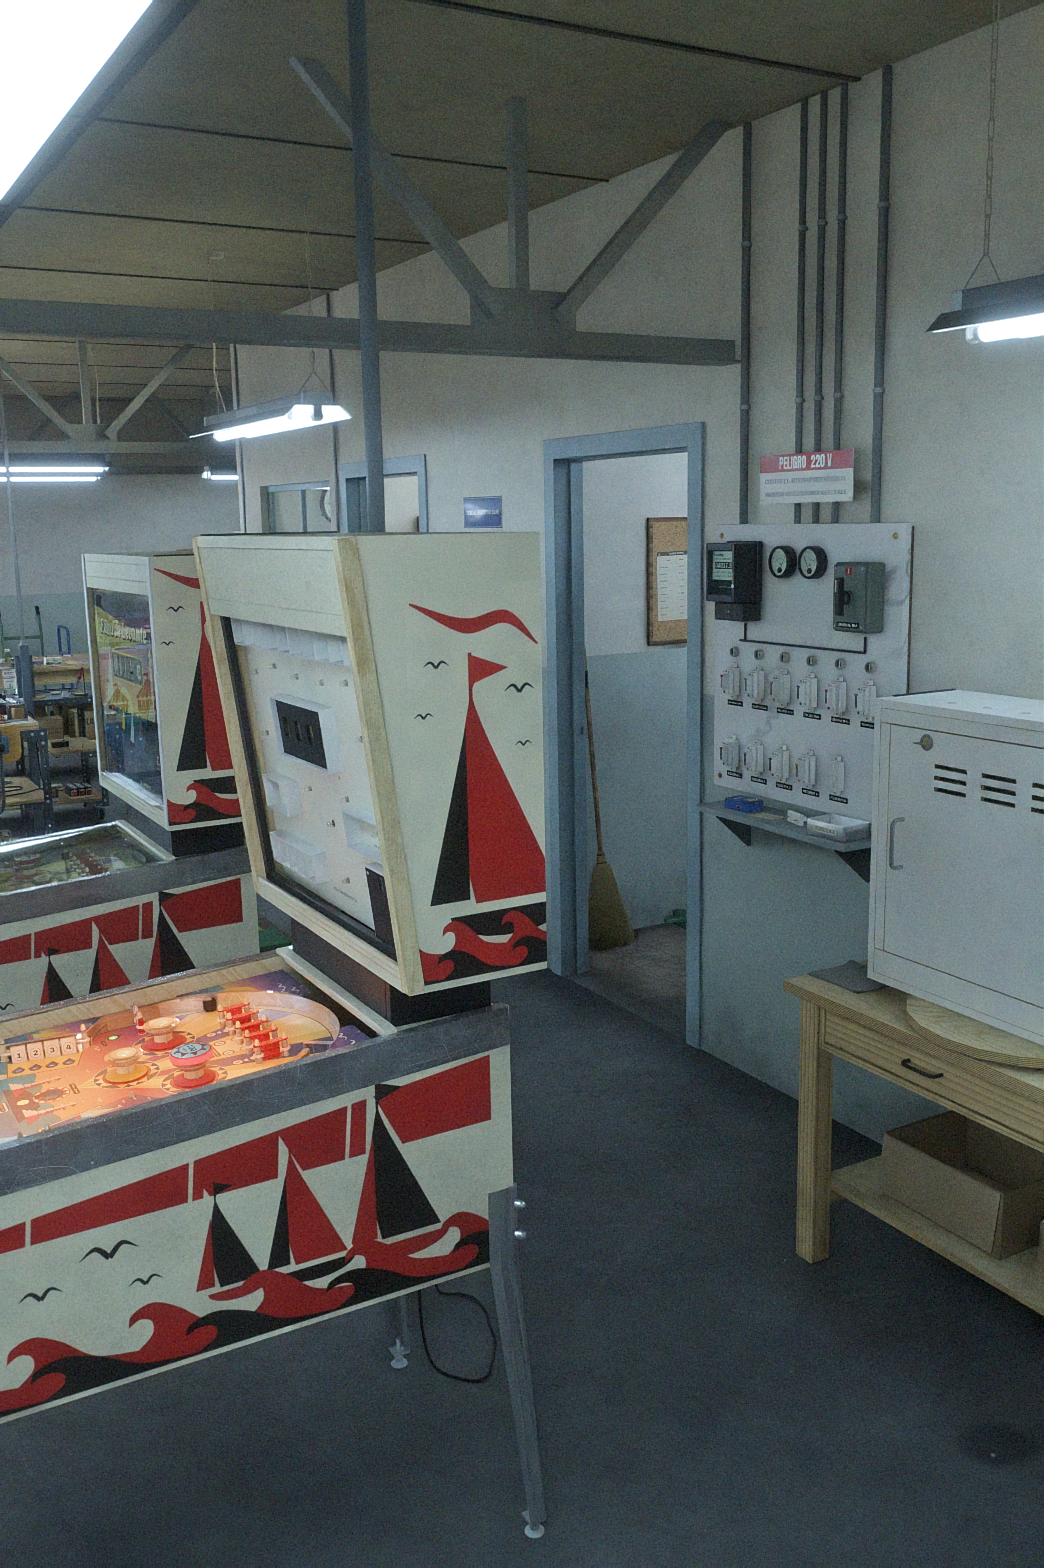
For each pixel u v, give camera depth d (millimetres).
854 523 3783
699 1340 3089
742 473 4196
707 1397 2889
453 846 2138
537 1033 4952
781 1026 4374
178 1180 2082
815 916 4172
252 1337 2186
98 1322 2053
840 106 3677
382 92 3677
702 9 3126
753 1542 2479
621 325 4713
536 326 3863
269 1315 2195
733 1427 2792
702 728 4563
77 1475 2690
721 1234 3542
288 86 3611
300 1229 2199
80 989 3368
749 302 4106
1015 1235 3033
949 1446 2722
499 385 5489
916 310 3560
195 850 3505
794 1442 2743
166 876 3430
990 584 3449
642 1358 3027
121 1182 2037
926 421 3572
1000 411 3363
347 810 2283
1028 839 2757
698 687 4540
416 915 2125
